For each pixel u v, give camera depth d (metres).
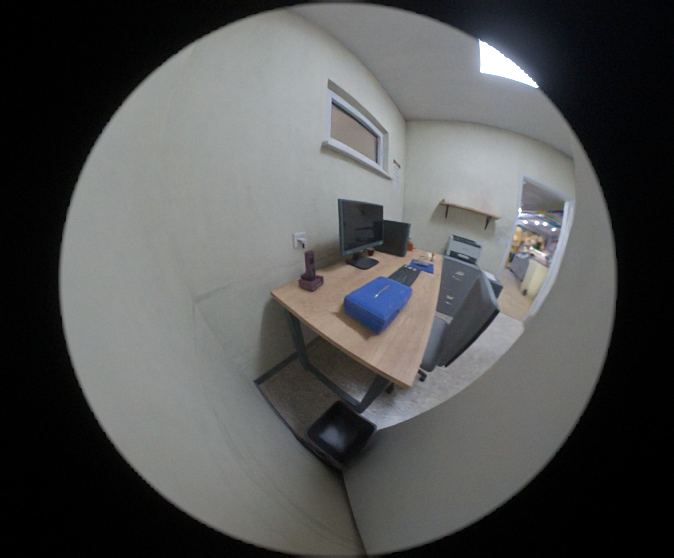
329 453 0.329
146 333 0.076
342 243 0.712
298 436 0.486
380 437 0.373
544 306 0.052
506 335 0.989
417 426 0.210
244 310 0.612
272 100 0.280
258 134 0.349
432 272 0.862
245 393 0.397
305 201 0.686
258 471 0.075
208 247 0.404
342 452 0.437
